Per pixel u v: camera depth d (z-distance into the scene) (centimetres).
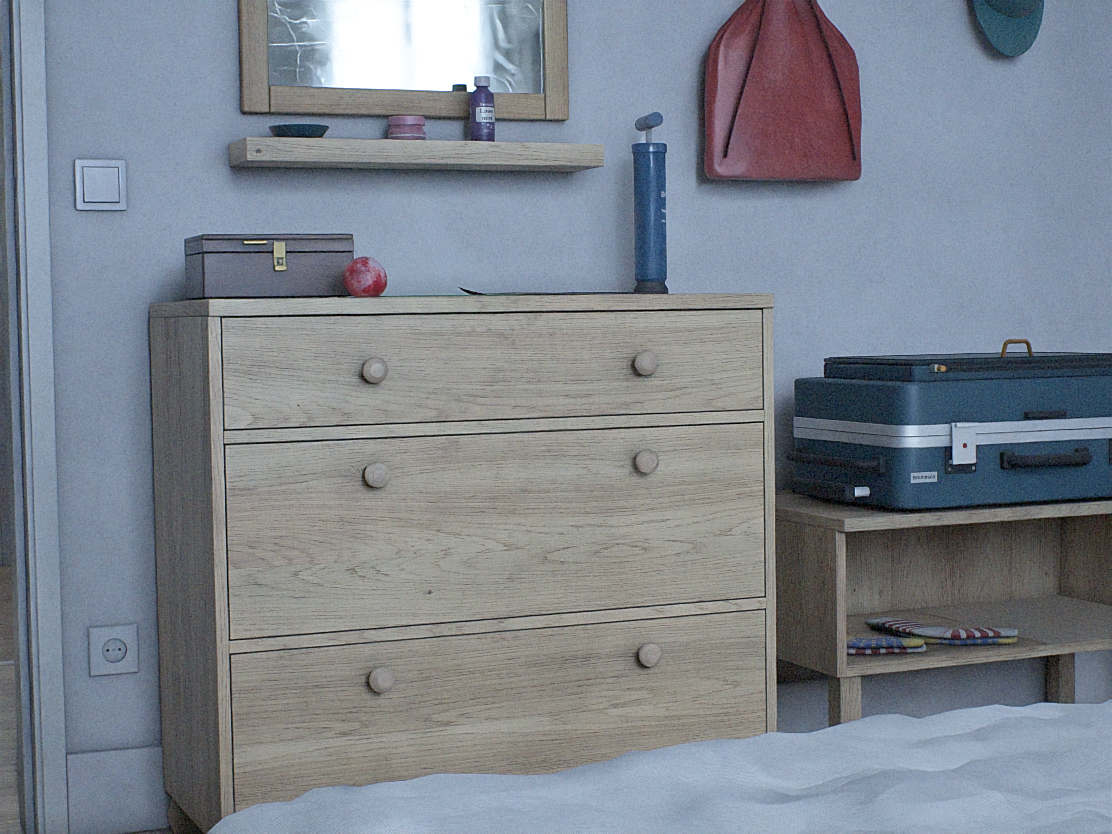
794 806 93.2
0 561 648.1
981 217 367.8
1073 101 375.1
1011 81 369.2
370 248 320.3
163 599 302.0
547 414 284.9
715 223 345.4
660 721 294.5
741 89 335.6
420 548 278.0
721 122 335.8
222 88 309.3
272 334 268.1
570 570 287.5
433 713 279.9
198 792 282.3
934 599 363.4
